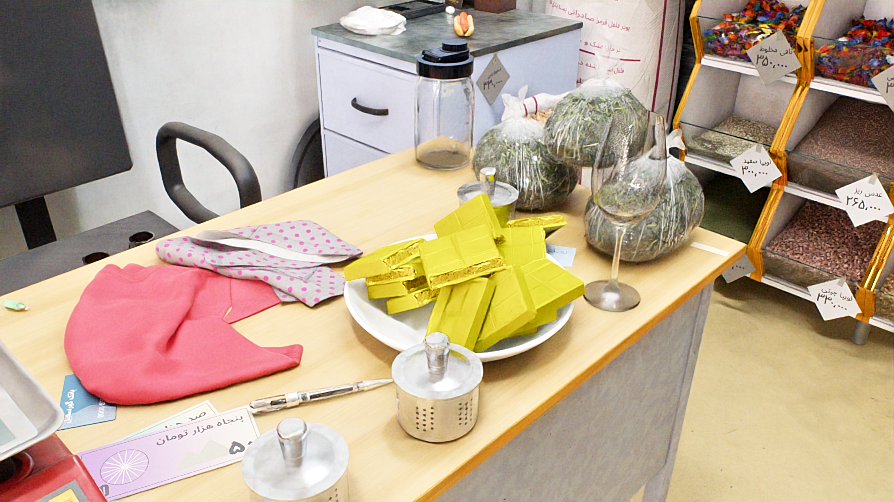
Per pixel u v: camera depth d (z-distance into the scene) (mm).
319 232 1002
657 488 1225
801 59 1843
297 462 582
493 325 756
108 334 797
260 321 857
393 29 1896
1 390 562
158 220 1675
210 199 2023
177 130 1559
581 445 917
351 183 1191
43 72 1472
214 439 689
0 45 1406
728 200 2338
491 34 1912
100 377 728
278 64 2028
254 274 899
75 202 1757
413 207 1117
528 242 906
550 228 969
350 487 642
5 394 558
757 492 1603
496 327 753
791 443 1732
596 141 985
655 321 879
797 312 2204
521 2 2666
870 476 1643
